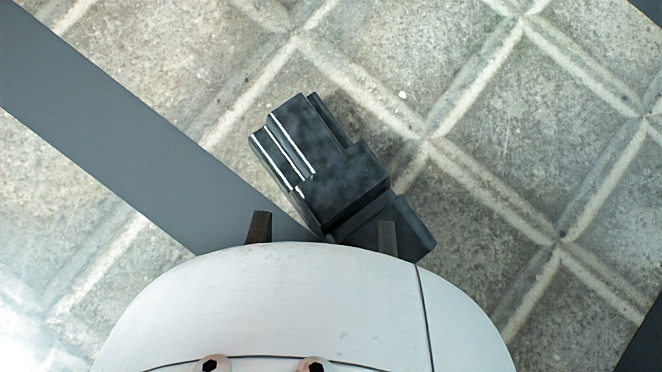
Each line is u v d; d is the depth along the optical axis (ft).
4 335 0.478
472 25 0.584
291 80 0.546
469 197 0.560
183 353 0.219
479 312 0.282
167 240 0.509
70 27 0.518
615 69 0.604
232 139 0.529
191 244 0.511
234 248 0.287
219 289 0.249
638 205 0.588
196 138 0.524
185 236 0.511
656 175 0.596
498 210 0.563
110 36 0.523
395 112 0.559
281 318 0.227
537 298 0.558
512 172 0.571
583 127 0.590
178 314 0.242
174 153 0.519
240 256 0.273
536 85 0.587
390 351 0.220
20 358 0.478
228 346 0.217
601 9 0.611
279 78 0.544
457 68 0.575
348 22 0.563
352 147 0.455
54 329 0.485
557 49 0.596
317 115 0.455
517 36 0.591
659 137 0.602
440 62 0.573
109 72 0.519
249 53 0.542
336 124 0.493
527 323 0.553
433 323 0.244
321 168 0.449
